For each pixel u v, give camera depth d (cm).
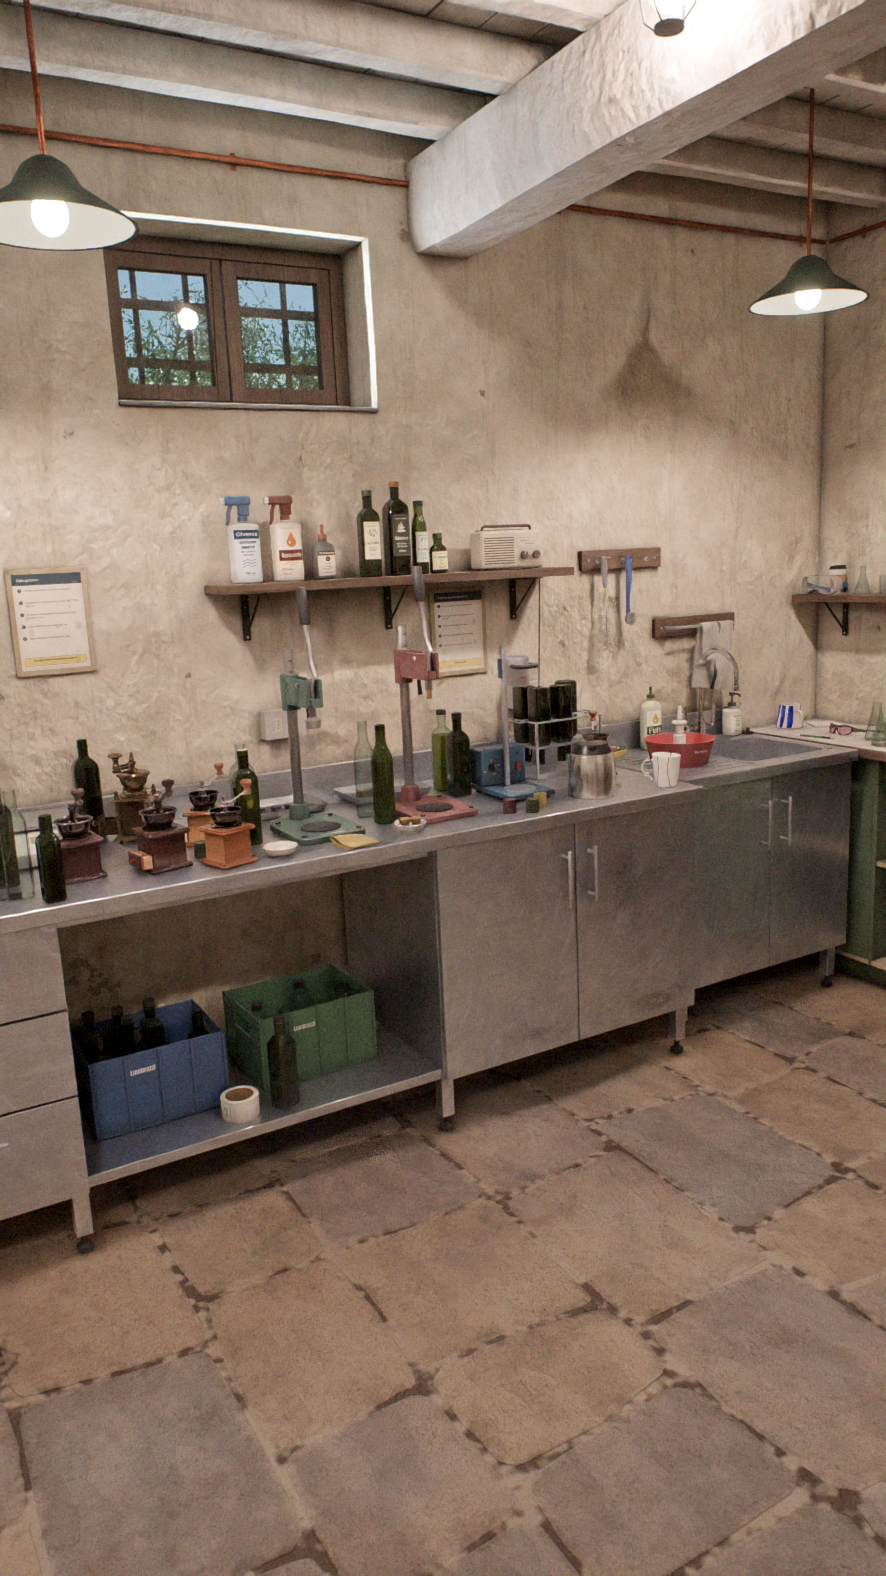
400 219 334.7
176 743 325.7
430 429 350.8
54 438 295.8
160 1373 227.7
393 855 287.7
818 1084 335.7
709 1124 315.8
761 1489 193.0
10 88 277.8
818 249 420.3
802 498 436.4
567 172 274.4
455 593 363.6
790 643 445.8
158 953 333.1
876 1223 266.3
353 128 323.1
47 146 284.0
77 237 227.9
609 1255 259.0
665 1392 216.2
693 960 352.0
